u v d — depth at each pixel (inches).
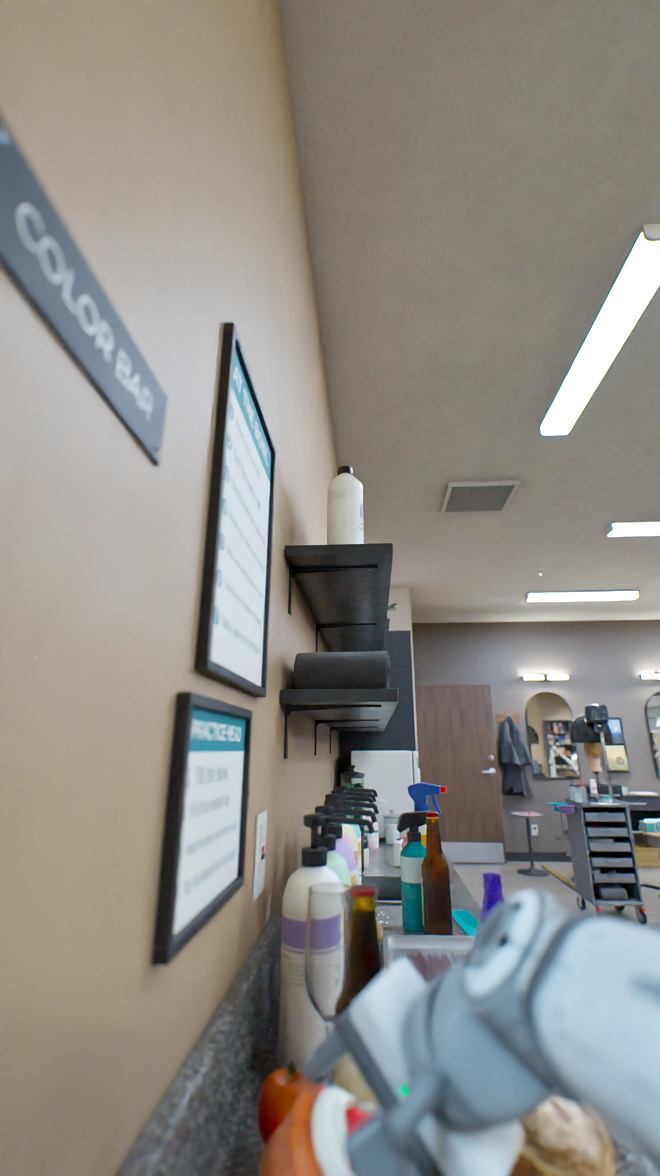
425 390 103.40
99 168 14.92
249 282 34.14
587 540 178.34
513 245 73.61
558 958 9.65
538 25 51.21
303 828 53.89
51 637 12.20
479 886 208.86
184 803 18.90
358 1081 19.48
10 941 10.62
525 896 12.07
